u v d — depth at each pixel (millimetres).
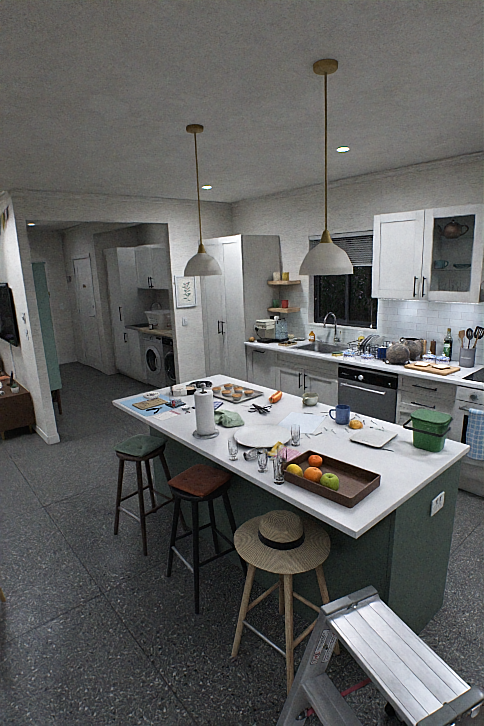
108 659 1901
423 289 3308
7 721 1611
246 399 2750
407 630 1155
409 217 3320
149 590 2332
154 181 3821
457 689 973
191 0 1190
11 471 3816
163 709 1663
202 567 2504
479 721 956
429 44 1482
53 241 7798
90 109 2004
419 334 3779
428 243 3242
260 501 2193
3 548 2723
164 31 1353
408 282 3444
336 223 4251
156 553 2644
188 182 3946
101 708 1670
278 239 4898
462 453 1903
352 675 1777
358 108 2146
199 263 2457
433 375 3151
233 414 2486
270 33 1395
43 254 7722
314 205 4419
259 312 4891
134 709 1665
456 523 2797
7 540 2807
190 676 1808
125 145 2646
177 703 1687
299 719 1257
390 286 3578
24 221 3893
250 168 3471
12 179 3380
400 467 1782
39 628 2081
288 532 1631
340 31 1391
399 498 1549
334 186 4161
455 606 2111
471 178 3193
